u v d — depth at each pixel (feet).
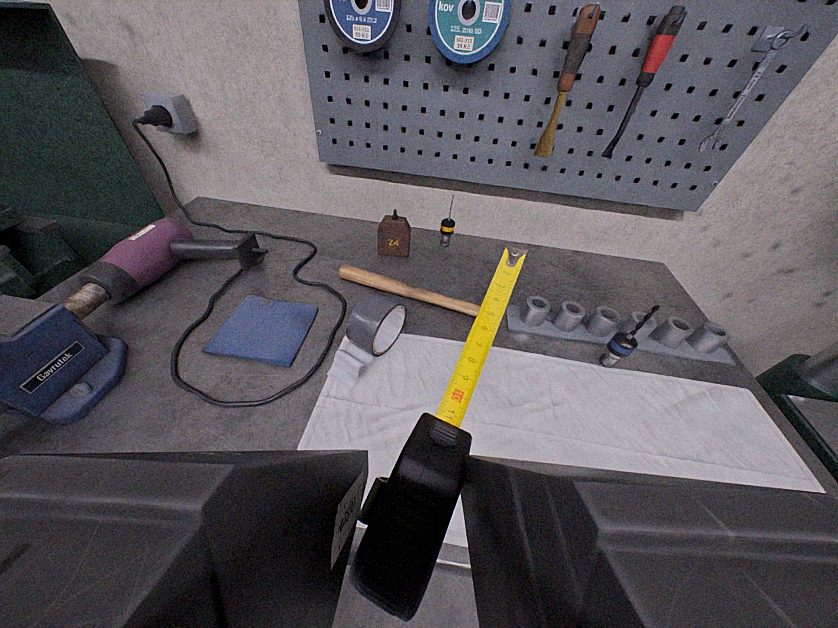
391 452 1.242
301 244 2.268
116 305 1.700
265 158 2.400
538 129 1.908
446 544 1.041
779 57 1.540
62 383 1.250
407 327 1.749
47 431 1.202
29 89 2.029
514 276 0.579
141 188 2.442
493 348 1.681
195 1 1.800
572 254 2.461
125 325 1.605
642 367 1.669
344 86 1.900
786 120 1.783
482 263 2.271
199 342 1.563
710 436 1.401
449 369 1.558
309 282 1.933
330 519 0.217
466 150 2.053
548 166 2.047
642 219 2.301
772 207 2.114
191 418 1.282
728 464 1.313
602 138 1.892
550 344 1.739
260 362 1.505
